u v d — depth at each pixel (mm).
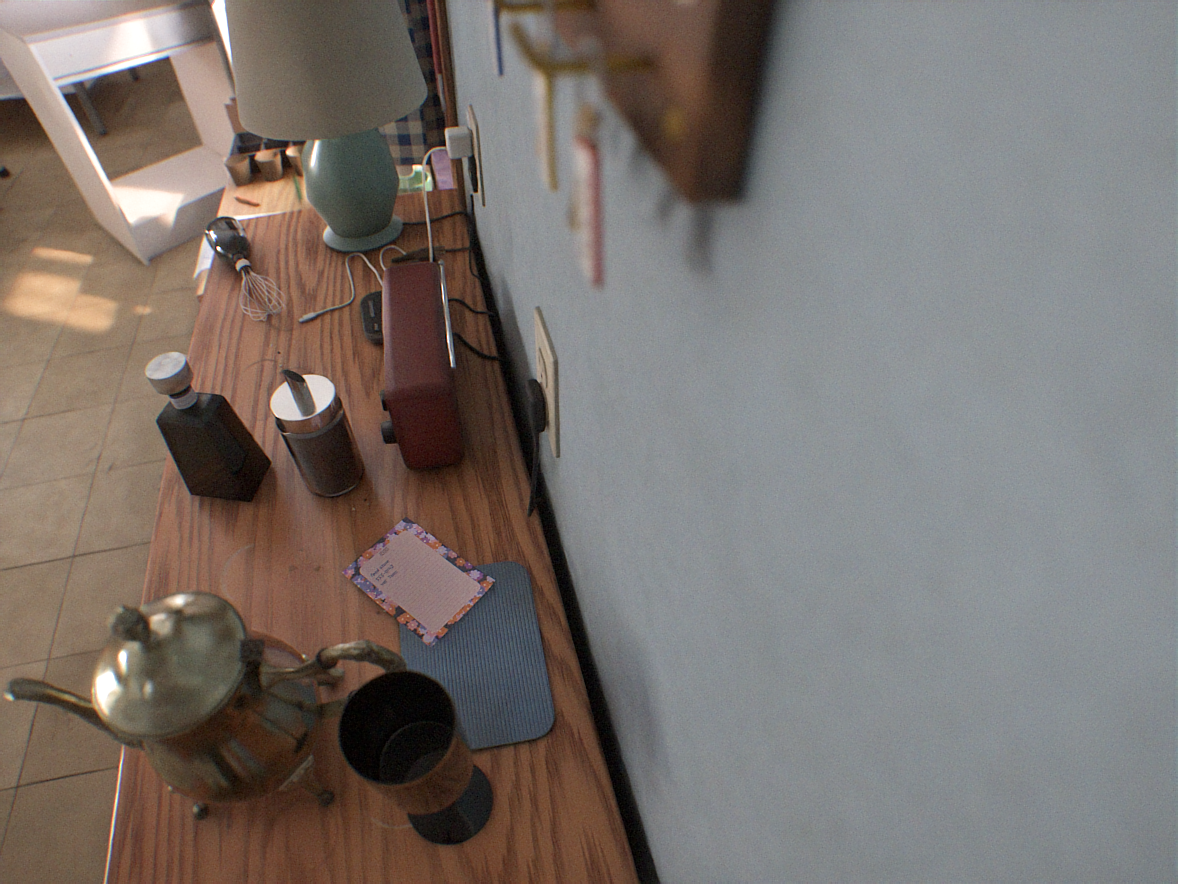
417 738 453
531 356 665
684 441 252
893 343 121
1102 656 86
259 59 747
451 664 604
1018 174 85
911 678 134
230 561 667
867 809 160
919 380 116
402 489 734
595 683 654
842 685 164
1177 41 63
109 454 1855
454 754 382
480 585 654
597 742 569
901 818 145
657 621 349
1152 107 66
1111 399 79
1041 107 79
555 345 506
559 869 502
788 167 143
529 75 411
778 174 148
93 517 1710
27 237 2617
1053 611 94
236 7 718
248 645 416
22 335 2197
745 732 243
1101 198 74
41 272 2449
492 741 561
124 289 2377
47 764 1298
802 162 137
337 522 703
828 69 120
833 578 160
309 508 713
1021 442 95
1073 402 84
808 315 149
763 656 213
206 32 2178
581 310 390
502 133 584
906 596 131
